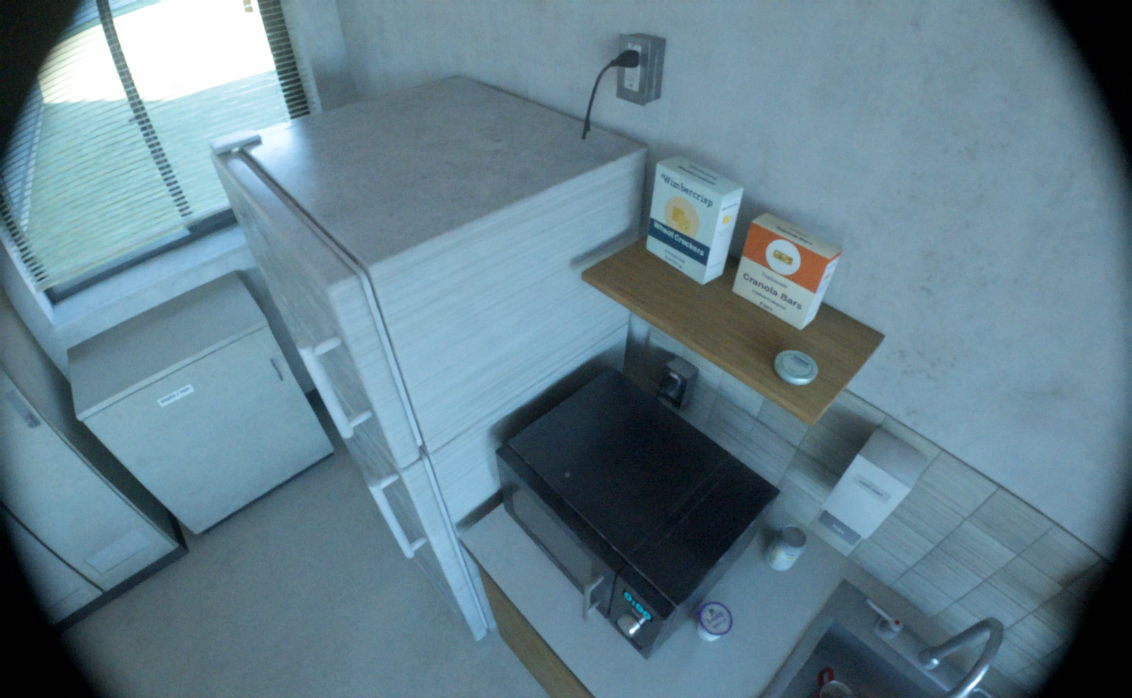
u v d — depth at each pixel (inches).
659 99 37.72
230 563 79.20
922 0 22.54
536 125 42.41
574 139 40.24
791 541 41.78
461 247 31.49
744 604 42.46
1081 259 22.31
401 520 60.49
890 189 28.55
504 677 68.58
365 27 65.70
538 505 39.69
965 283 27.66
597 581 36.16
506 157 37.82
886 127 27.06
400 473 39.60
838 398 38.06
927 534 37.09
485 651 71.09
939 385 31.67
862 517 36.62
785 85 30.25
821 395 29.28
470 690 67.24
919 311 30.58
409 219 31.37
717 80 33.48
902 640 38.91
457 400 39.04
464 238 31.28
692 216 34.82
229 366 69.52
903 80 25.19
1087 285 22.55
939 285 28.89
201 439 71.74
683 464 40.51
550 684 56.67
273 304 86.76
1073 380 24.96
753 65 31.11
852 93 27.54
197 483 74.75
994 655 27.40
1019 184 23.24
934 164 26.06
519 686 67.74
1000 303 26.59
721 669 38.73
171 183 71.70
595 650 39.99
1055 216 22.52
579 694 45.73
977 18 21.08
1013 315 26.29
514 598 43.04
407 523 56.32
